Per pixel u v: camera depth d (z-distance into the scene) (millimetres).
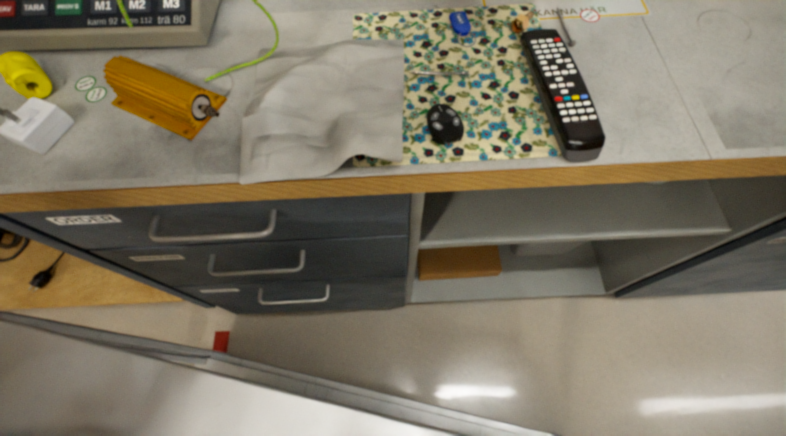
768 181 628
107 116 442
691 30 477
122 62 422
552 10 500
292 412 321
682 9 494
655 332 1174
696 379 1114
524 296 1134
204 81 462
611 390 1107
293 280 812
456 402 1105
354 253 655
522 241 707
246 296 917
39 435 319
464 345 1173
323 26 499
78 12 454
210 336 1206
